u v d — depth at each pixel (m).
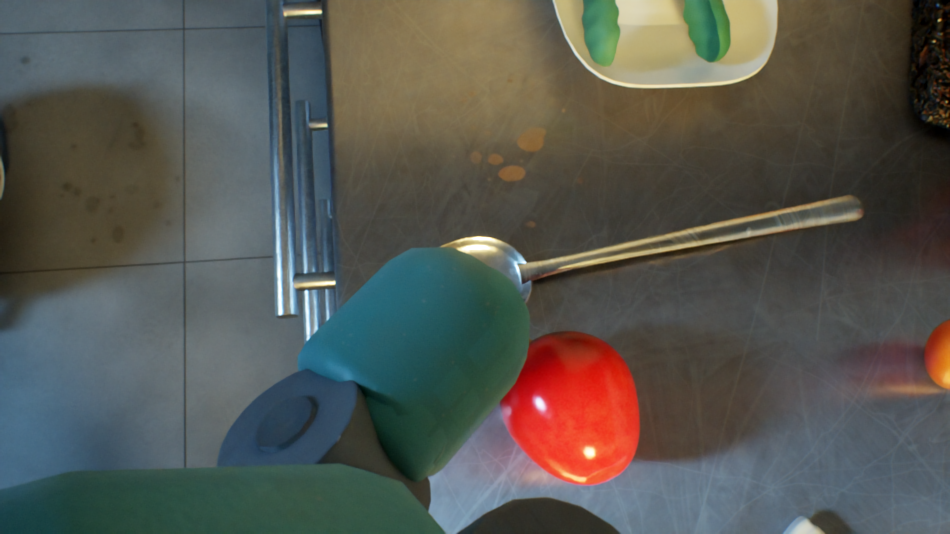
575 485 0.338
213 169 1.288
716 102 0.392
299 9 0.488
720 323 0.363
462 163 0.370
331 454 0.075
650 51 0.375
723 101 0.393
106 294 1.220
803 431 0.354
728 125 0.390
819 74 0.402
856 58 0.407
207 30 1.350
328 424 0.078
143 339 1.209
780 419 0.354
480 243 0.356
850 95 0.401
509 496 0.334
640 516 0.337
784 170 0.386
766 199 0.381
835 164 0.390
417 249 0.093
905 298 0.376
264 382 1.211
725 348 0.360
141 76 1.316
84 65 1.311
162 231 1.254
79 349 1.195
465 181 0.368
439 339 0.084
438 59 0.383
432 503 0.330
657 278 0.365
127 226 1.250
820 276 0.374
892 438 0.357
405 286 0.087
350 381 0.082
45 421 1.165
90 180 1.263
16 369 1.179
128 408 1.181
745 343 0.362
